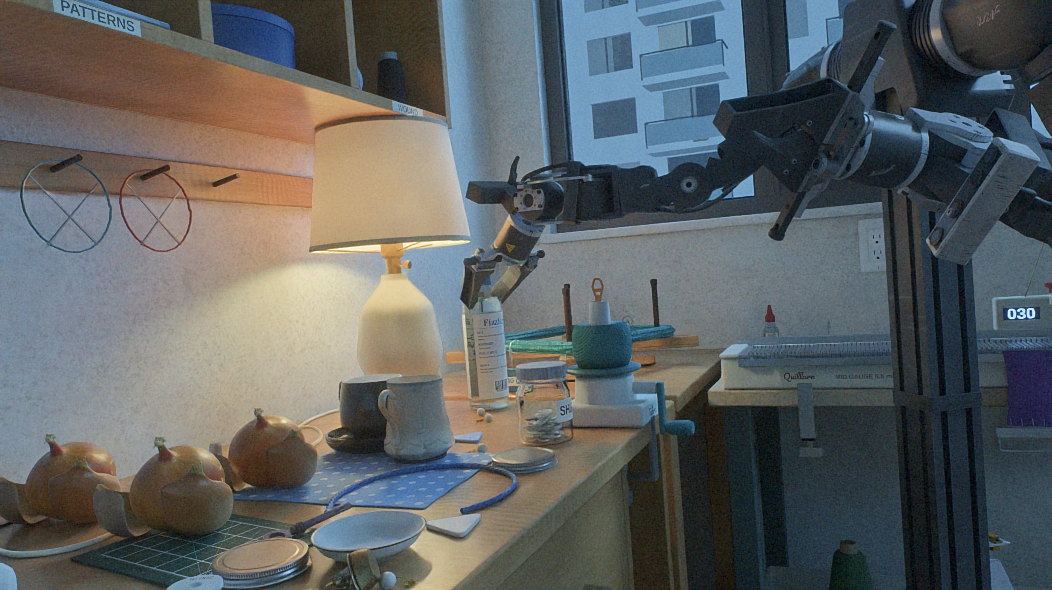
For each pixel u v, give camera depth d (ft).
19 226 2.784
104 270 3.089
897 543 5.386
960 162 1.877
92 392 3.009
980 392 2.673
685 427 3.233
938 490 2.659
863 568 4.854
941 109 2.491
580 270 6.223
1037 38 2.107
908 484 2.829
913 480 2.772
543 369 2.975
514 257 3.678
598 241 6.146
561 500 2.317
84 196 3.027
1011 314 3.988
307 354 4.192
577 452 2.864
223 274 3.669
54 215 2.908
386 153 3.671
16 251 2.768
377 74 4.027
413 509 2.313
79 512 2.348
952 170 1.849
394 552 1.861
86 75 2.668
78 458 2.430
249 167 3.870
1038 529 5.035
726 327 5.776
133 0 2.683
